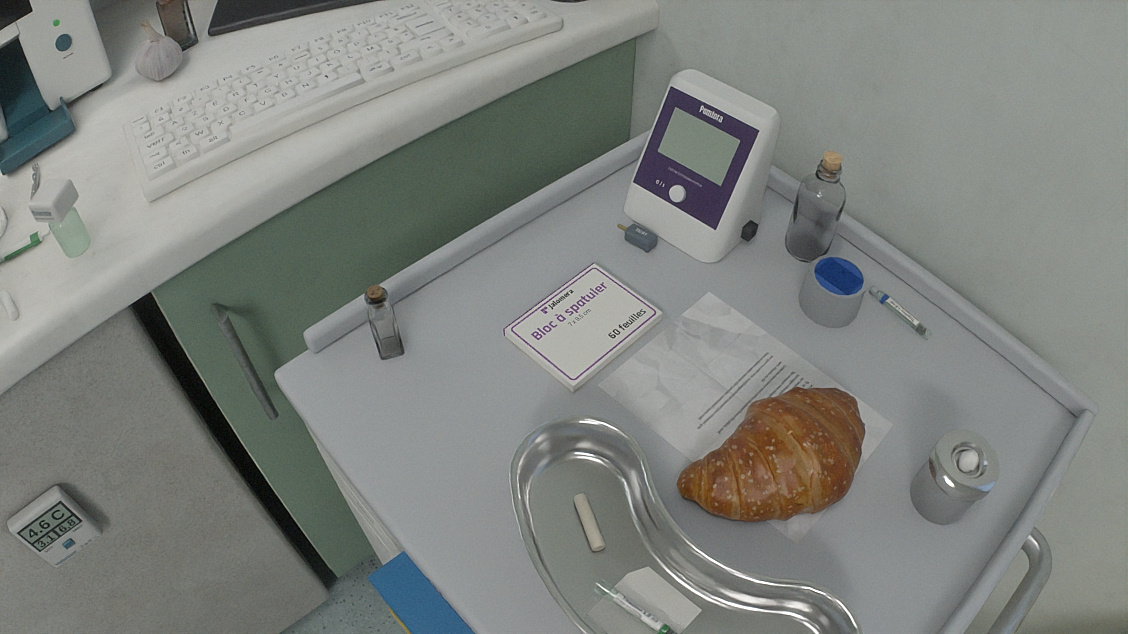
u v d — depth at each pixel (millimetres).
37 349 503
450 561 459
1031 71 513
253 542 946
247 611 1034
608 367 555
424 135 729
